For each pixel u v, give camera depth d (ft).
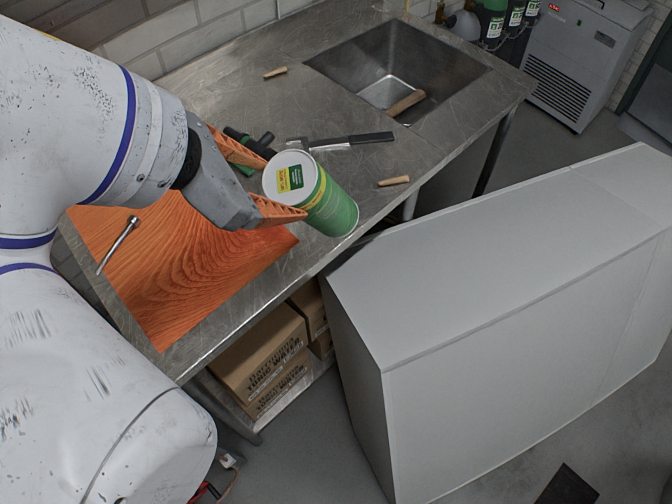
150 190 0.930
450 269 2.810
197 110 3.041
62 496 0.422
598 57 5.837
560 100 6.936
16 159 0.613
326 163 2.747
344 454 4.527
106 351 0.597
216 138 1.393
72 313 0.633
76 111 0.673
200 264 2.353
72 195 0.784
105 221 2.511
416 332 2.436
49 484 0.417
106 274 2.316
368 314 2.606
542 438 4.115
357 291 2.781
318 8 3.454
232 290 2.272
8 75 0.545
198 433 0.584
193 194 1.101
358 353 2.731
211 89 3.171
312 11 3.432
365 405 3.199
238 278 2.309
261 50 3.348
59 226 2.502
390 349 2.369
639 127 7.471
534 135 7.168
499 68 3.363
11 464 0.390
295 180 1.540
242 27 3.100
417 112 3.989
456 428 3.062
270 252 2.394
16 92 0.562
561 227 2.974
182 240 2.436
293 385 4.398
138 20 2.436
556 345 2.971
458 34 4.815
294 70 3.282
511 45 5.777
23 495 0.387
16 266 0.654
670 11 5.613
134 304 2.221
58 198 0.748
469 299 2.571
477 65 3.450
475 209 3.309
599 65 5.914
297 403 4.827
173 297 2.247
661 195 3.101
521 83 3.264
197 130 1.195
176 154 0.927
